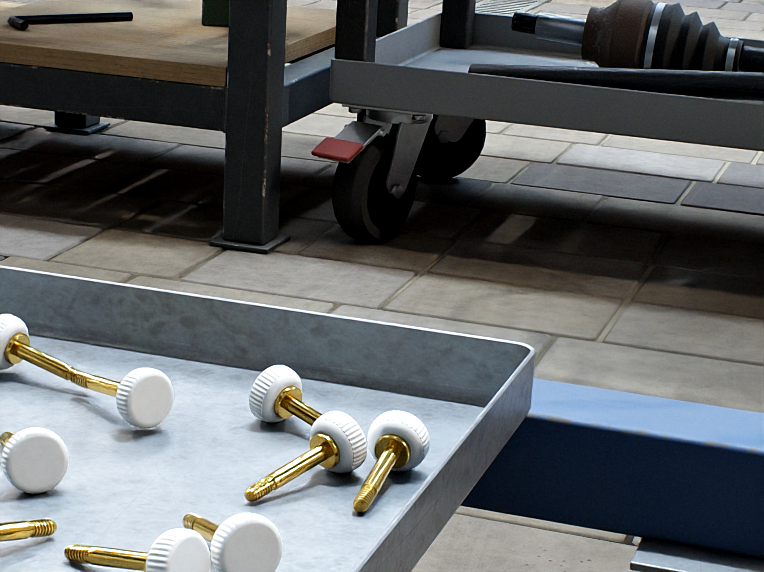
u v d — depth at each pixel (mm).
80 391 764
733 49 1751
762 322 1508
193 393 769
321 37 1834
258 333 804
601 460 803
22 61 1666
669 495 797
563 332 1452
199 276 1552
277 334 801
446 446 726
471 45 1970
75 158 1951
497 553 1045
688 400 1316
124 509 651
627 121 1562
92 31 1757
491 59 1897
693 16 1755
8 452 651
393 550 584
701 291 1588
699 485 792
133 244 1636
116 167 1921
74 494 661
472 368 776
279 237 1668
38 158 1942
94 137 2061
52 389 765
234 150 1621
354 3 1614
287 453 710
